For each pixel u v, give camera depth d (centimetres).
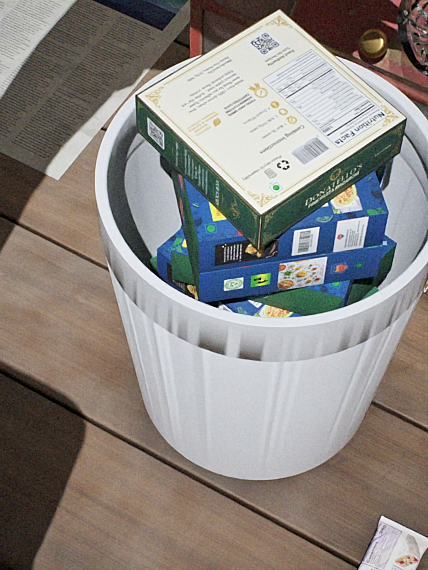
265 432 100.3
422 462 111.1
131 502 108.6
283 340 86.8
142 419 112.9
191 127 86.4
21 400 113.7
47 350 116.6
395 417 113.5
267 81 88.8
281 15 92.2
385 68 103.1
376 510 108.6
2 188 126.6
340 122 86.8
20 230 123.9
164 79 88.7
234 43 90.7
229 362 90.1
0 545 106.2
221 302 96.6
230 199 84.7
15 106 132.5
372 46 100.9
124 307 95.6
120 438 112.8
